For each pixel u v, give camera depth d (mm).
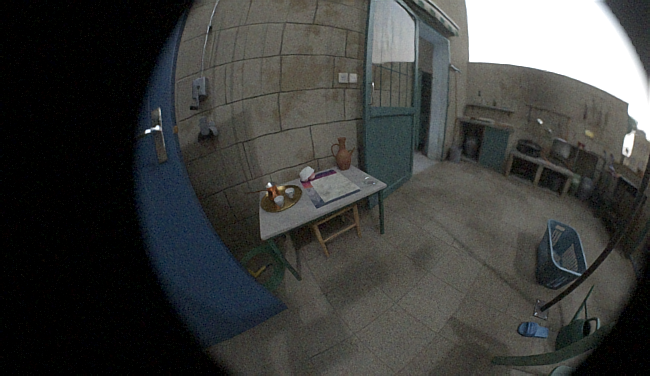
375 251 991
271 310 369
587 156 1236
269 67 598
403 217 1357
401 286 741
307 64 789
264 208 630
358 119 1289
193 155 332
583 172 1349
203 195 425
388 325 503
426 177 2128
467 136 3118
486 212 1387
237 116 553
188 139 277
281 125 824
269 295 379
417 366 278
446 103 2305
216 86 354
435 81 2295
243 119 595
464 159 2792
